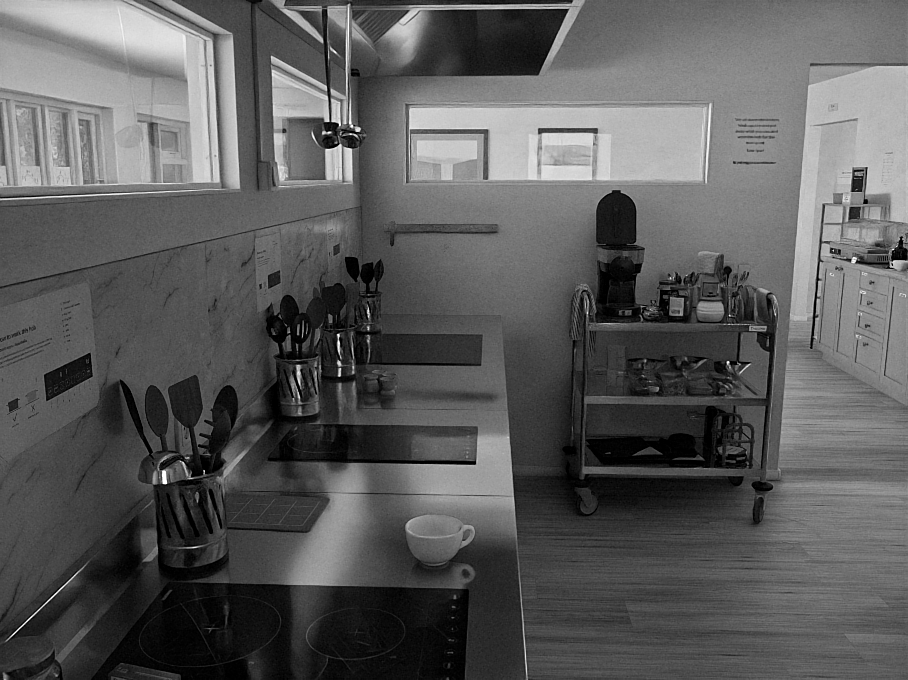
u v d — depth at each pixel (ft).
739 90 13.414
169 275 5.632
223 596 4.649
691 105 13.635
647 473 12.761
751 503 13.539
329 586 4.764
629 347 14.287
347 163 13.178
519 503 13.528
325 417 8.166
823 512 13.179
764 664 9.067
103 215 4.727
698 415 13.753
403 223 14.063
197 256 6.168
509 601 4.632
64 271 4.300
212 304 6.513
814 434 17.174
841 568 11.294
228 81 7.117
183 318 5.898
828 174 30.324
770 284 13.975
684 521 12.828
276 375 8.136
